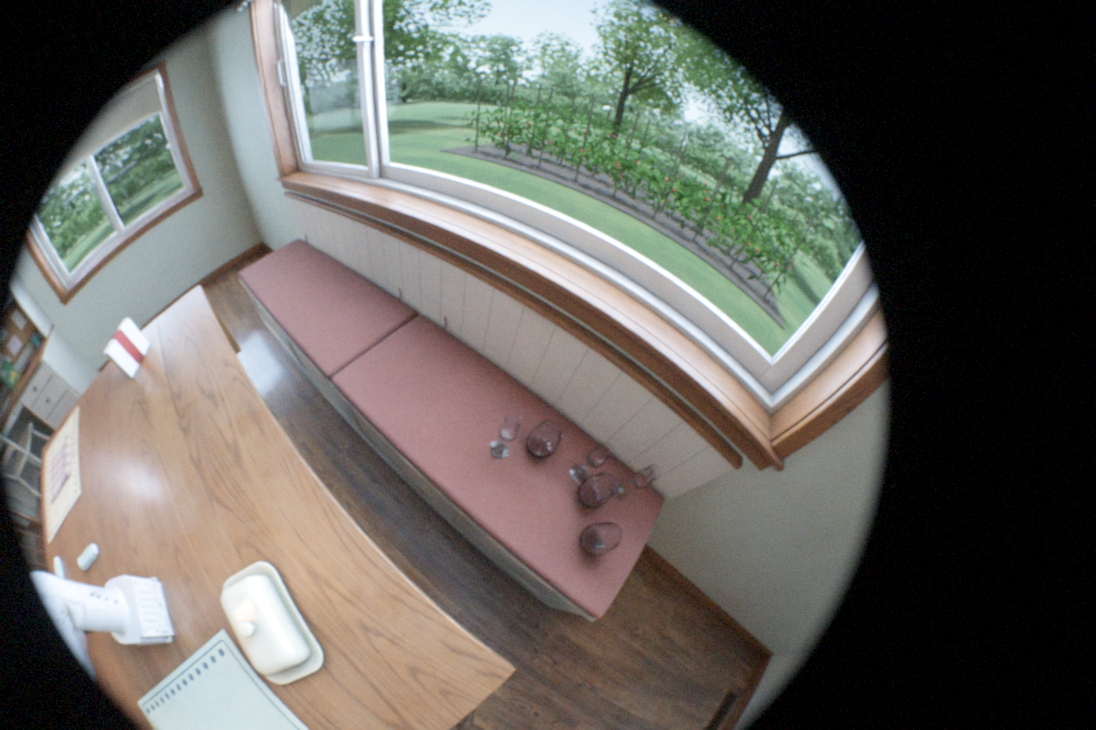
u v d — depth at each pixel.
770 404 0.419
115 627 0.175
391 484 1.208
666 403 0.558
